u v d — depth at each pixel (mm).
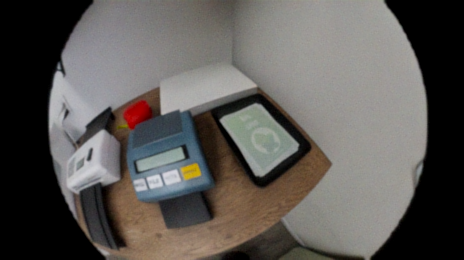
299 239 500
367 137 126
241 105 304
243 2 242
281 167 208
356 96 132
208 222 141
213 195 173
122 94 295
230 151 229
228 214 153
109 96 254
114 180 135
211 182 147
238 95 313
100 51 127
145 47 249
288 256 407
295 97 275
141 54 256
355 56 102
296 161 201
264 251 511
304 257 300
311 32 153
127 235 73
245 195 176
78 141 153
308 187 181
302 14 142
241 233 132
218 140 243
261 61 328
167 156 143
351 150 167
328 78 174
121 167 172
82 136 181
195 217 130
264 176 197
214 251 105
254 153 219
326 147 233
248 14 261
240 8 269
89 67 119
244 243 571
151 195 117
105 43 126
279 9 175
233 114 285
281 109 311
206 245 112
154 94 339
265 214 154
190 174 139
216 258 457
